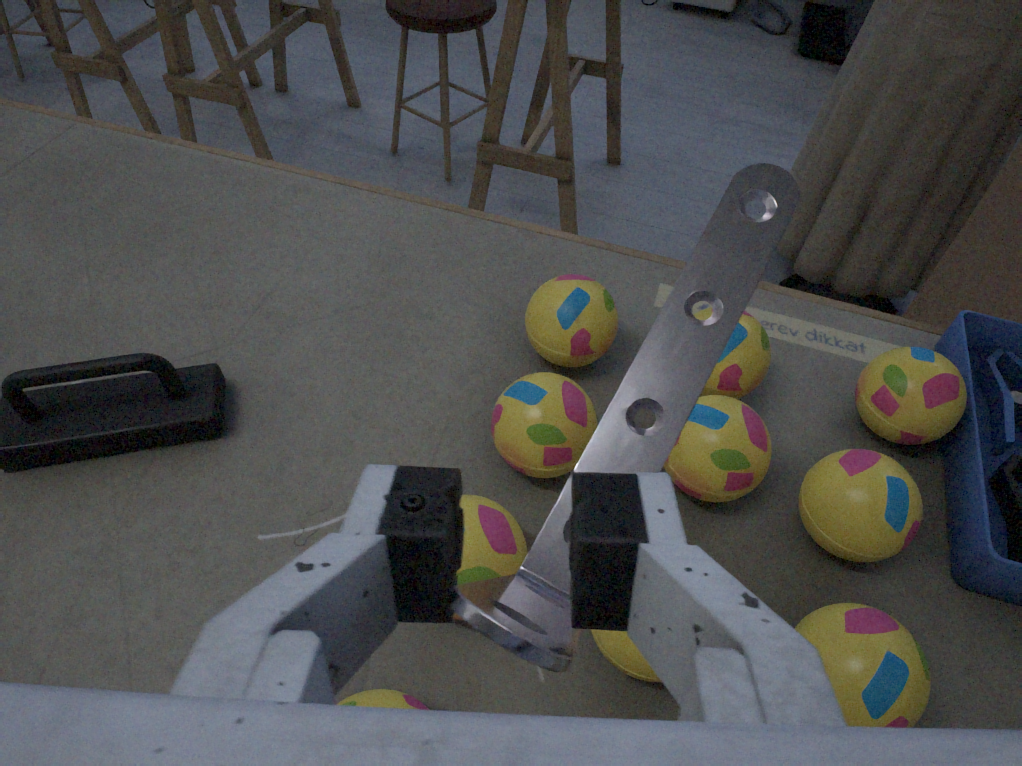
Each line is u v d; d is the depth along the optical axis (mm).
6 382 388
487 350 495
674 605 83
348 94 2418
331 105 2451
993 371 473
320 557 85
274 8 2260
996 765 53
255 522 401
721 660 71
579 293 443
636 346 503
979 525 377
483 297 531
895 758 54
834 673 303
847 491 362
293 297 524
